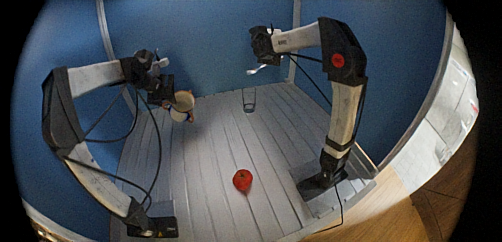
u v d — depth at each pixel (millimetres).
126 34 454
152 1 403
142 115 747
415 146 1214
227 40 672
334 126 297
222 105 766
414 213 561
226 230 331
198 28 584
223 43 677
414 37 144
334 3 384
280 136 588
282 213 362
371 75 377
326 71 243
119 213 190
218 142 578
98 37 346
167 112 749
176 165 497
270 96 817
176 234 297
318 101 745
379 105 375
